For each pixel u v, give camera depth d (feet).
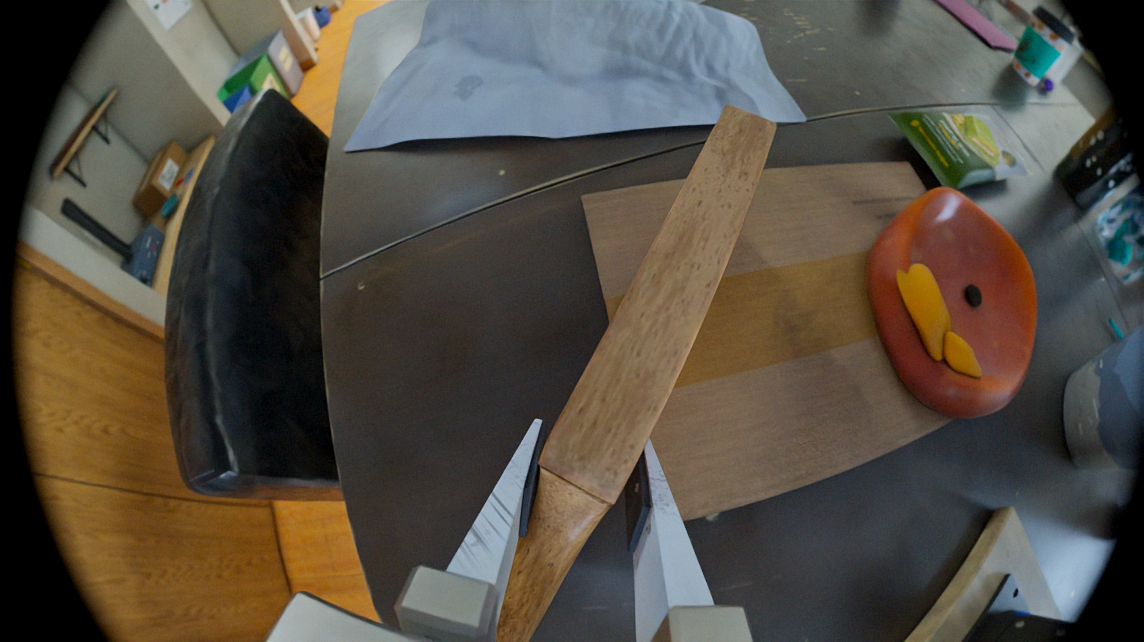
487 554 0.219
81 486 1.034
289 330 0.756
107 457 1.382
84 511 0.982
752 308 0.587
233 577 2.247
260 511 3.068
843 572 0.434
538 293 0.641
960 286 0.486
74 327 1.288
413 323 0.640
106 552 1.027
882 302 0.507
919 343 0.459
